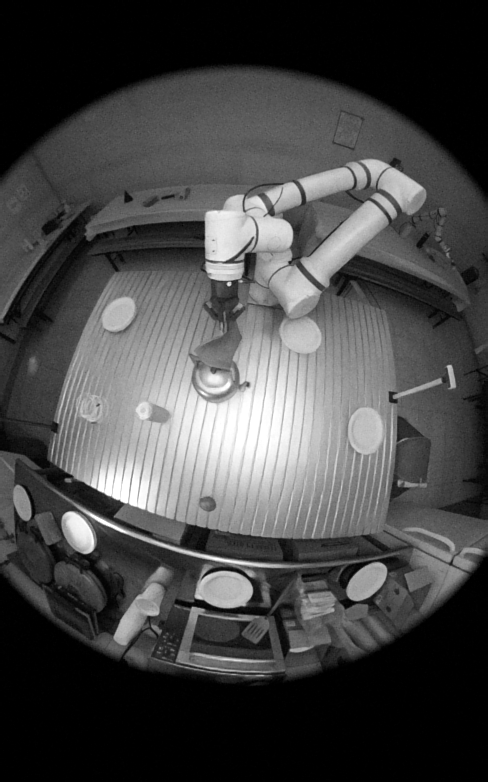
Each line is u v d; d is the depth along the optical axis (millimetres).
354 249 523
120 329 931
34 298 1637
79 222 2396
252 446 782
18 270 1475
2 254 1252
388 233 1511
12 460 792
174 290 1028
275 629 370
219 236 369
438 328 1990
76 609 282
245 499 724
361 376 872
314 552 810
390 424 794
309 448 782
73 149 1023
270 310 981
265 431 801
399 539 689
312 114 824
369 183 380
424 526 678
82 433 783
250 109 896
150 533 1079
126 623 298
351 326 959
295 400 841
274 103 789
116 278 1084
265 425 808
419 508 1003
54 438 767
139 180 1818
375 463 747
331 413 831
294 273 663
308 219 1728
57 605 265
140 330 951
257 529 670
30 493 608
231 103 836
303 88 548
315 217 1508
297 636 336
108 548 570
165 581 536
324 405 831
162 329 950
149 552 583
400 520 865
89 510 633
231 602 494
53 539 491
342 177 376
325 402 835
